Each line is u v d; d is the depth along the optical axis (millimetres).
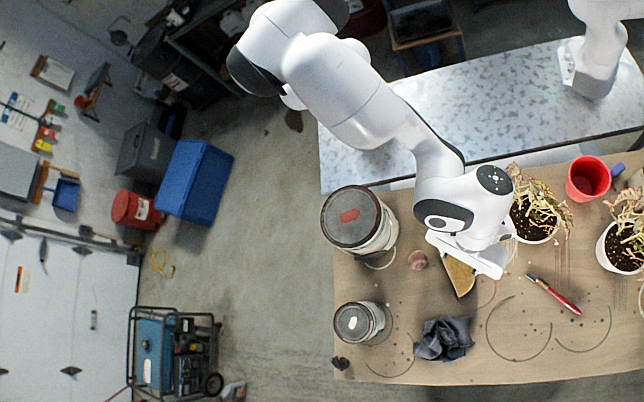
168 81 2327
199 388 1742
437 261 787
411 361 739
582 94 708
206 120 2755
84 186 2292
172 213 2077
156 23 2206
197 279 2226
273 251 1958
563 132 722
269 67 415
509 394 1110
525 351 612
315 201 1913
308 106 411
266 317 1844
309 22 394
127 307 2441
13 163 1664
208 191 2234
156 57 2082
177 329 1741
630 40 1169
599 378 930
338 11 398
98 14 2128
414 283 800
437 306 752
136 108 2841
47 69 1951
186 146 2238
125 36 2049
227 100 2684
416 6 1545
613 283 547
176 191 2136
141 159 2354
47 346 1734
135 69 2837
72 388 1811
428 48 1587
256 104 2461
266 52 407
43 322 1754
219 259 2169
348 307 743
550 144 736
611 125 651
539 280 638
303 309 1741
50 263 1897
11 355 1475
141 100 2900
